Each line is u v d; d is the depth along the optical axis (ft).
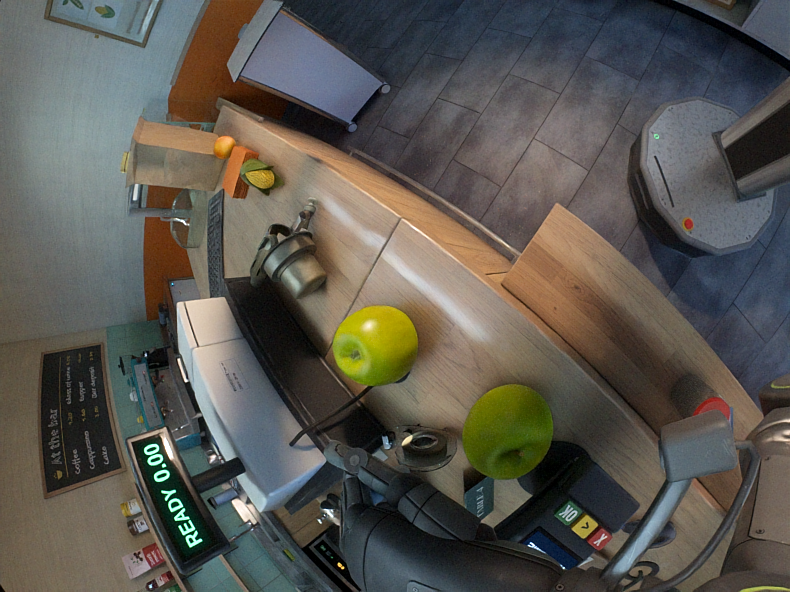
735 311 1.680
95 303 4.423
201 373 0.930
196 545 0.422
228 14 2.923
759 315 1.428
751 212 1.096
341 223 1.230
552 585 0.171
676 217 1.679
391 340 0.850
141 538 2.222
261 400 1.021
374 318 0.872
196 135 2.037
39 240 2.373
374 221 1.122
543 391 0.797
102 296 4.565
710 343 1.931
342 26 4.925
